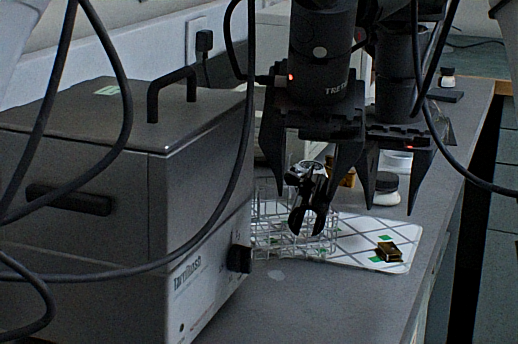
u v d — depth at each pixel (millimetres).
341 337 753
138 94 772
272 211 1035
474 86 1783
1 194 687
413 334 1068
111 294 672
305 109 707
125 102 485
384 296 832
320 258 905
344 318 787
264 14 1494
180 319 683
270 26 1496
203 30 1475
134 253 652
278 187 754
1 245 702
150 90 670
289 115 709
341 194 1113
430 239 975
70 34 472
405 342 797
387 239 961
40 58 1042
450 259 1993
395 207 1072
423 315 1172
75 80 1125
